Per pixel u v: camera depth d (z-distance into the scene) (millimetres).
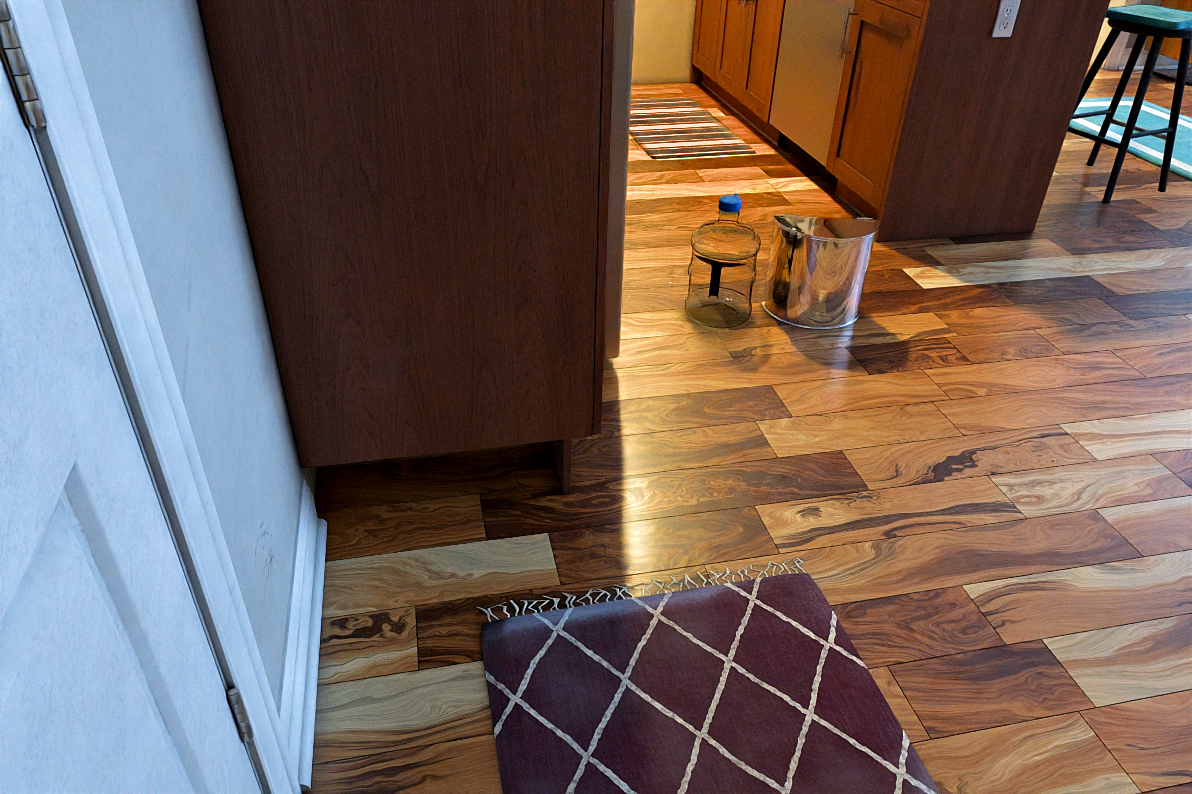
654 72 4783
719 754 1360
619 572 1687
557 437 1787
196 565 901
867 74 3012
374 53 1301
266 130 1330
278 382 1554
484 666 1493
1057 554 1759
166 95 1010
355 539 1746
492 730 1389
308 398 1610
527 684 1461
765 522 1818
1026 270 2890
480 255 1522
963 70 2753
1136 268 2924
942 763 1359
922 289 2753
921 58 2701
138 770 719
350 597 1617
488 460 1970
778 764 1348
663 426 2097
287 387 1588
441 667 1490
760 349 2415
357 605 1601
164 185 964
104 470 707
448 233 1486
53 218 658
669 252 2942
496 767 1336
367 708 1418
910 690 1473
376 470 1931
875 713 1429
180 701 838
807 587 1661
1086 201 3443
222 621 978
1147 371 2366
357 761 1338
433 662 1498
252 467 1266
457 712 1416
